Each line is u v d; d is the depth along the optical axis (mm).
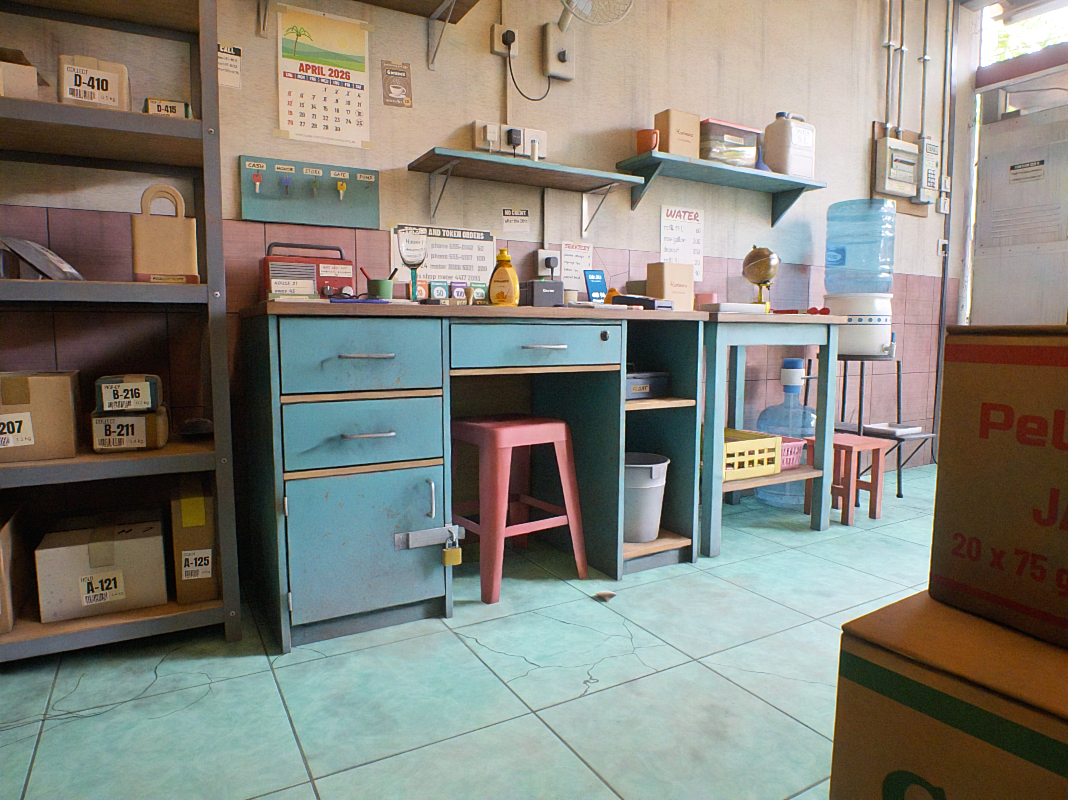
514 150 2109
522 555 2099
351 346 1447
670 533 2076
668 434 2085
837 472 2624
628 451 2268
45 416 1318
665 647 1479
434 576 1595
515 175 2055
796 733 1152
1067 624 298
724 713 1217
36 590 1538
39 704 1219
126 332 1671
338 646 1477
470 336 1585
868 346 2683
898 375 2776
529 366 1726
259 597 1747
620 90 2346
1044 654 296
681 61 2470
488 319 1606
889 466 3365
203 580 1489
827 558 2062
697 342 1953
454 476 1978
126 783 1007
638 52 2370
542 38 2176
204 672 1353
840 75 2919
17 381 1287
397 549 1540
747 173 2415
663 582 1869
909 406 3406
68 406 1336
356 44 1881
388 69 1934
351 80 1884
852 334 2694
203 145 1371
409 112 1980
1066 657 292
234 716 1198
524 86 2160
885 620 335
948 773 288
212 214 1392
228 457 1451
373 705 1241
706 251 2614
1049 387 302
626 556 1895
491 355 1617
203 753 1088
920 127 3248
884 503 2731
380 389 1490
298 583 1436
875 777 318
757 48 2655
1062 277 3253
